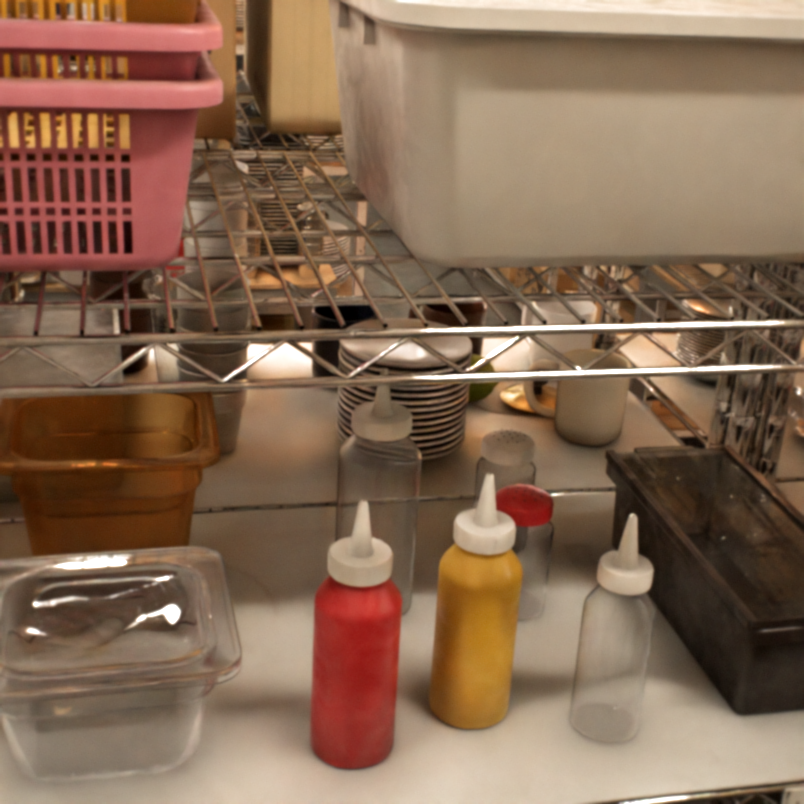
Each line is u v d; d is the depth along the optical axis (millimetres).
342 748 857
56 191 699
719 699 965
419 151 737
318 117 1136
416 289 5968
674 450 1386
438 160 733
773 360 1250
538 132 734
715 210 788
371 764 866
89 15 909
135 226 719
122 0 911
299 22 1100
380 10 695
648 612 1074
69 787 833
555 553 1159
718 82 744
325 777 857
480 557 868
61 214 711
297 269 3325
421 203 754
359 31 829
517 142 734
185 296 1235
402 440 1306
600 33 699
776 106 761
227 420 1290
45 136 786
